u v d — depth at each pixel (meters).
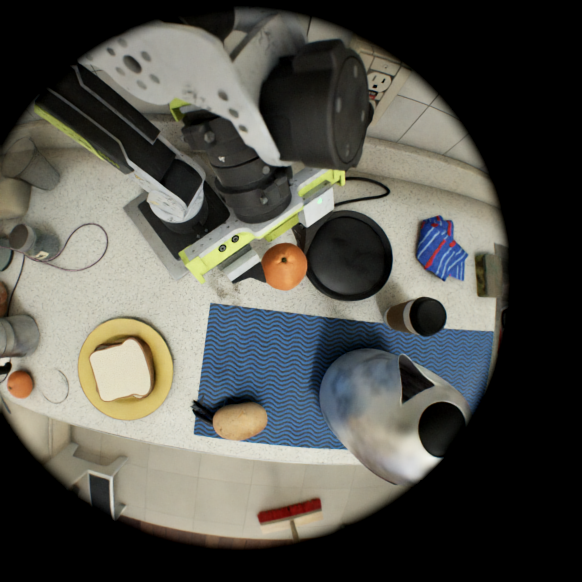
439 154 0.405
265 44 0.104
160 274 0.471
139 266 0.474
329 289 0.447
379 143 0.407
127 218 0.487
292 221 0.211
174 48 0.085
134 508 1.212
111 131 0.253
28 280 0.473
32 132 0.443
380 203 0.486
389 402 0.256
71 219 0.489
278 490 1.227
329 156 0.112
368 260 0.454
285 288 0.284
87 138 0.237
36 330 0.450
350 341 0.449
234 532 1.189
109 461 1.254
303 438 0.427
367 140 0.408
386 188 0.483
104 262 0.476
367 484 1.219
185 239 0.455
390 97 0.272
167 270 0.472
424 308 0.353
